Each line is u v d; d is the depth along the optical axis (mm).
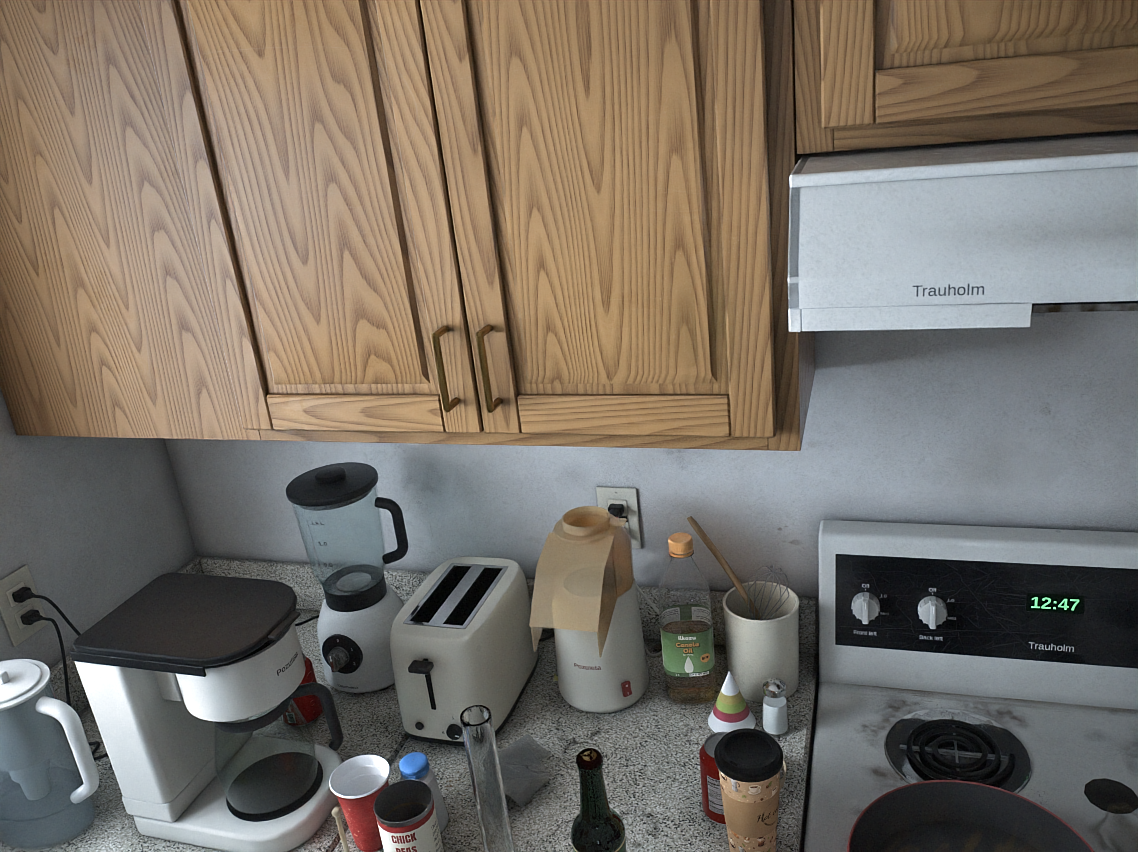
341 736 1313
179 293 1287
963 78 891
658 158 1007
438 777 1354
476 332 1116
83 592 1623
